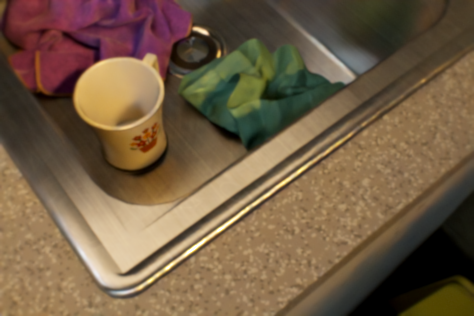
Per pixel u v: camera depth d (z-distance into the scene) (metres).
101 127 0.475
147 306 0.326
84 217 0.353
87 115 0.509
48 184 0.363
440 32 0.437
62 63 0.612
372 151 0.382
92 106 0.527
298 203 0.361
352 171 0.374
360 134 0.389
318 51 0.650
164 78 0.612
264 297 0.329
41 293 0.330
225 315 0.324
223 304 0.327
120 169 0.559
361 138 0.388
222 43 0.654
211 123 0.597
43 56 0.607
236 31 0.666
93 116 0.530
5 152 0.380
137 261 0.338
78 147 0.580
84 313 0.324
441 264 0.978
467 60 0.425
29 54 0.619
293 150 0.380
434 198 0.462
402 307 1.098
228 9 0.684
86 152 0.577
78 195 0.361
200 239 0.344
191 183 0.559
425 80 0.411
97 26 0.664
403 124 0.394
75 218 0.351
